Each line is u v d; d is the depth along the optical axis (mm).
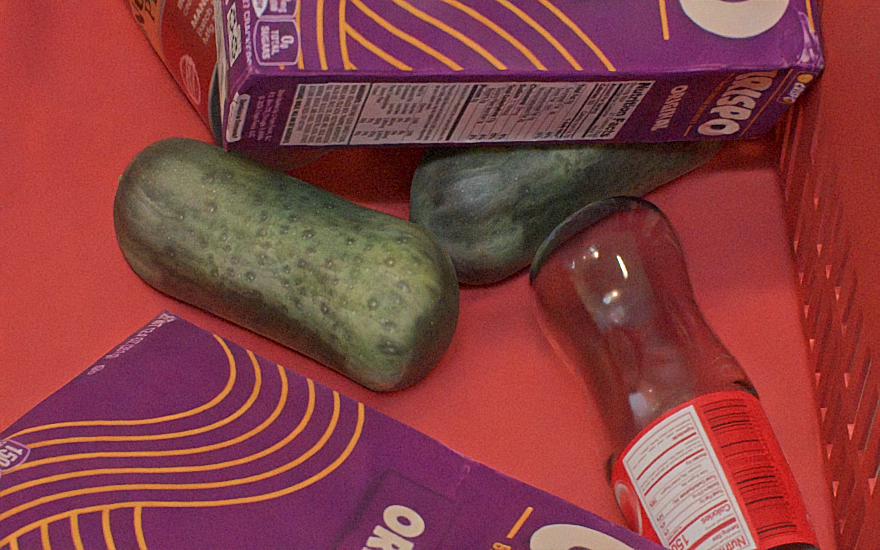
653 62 586
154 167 641
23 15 762
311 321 621
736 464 555
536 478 621
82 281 679
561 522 543
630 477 572
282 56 556
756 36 595
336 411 569
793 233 663
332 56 560
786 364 643
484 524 537
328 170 705
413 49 567
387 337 608
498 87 582
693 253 674
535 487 558
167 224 636
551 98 595
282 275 621
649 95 603
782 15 597
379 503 534
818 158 614
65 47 750
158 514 499
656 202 688
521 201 640
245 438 541
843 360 582
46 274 682
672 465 560
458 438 632
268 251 622
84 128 723
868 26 535
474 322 660
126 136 720
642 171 661
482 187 635
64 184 707
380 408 641
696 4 593
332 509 524
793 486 563
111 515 494
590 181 651
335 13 562
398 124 603
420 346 614
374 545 517
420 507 539
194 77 659
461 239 639
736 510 547
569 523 543
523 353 651
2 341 665
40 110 730
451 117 602
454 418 637
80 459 511
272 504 518
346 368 625
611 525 547
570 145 646
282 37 557
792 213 664
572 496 617
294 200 630
